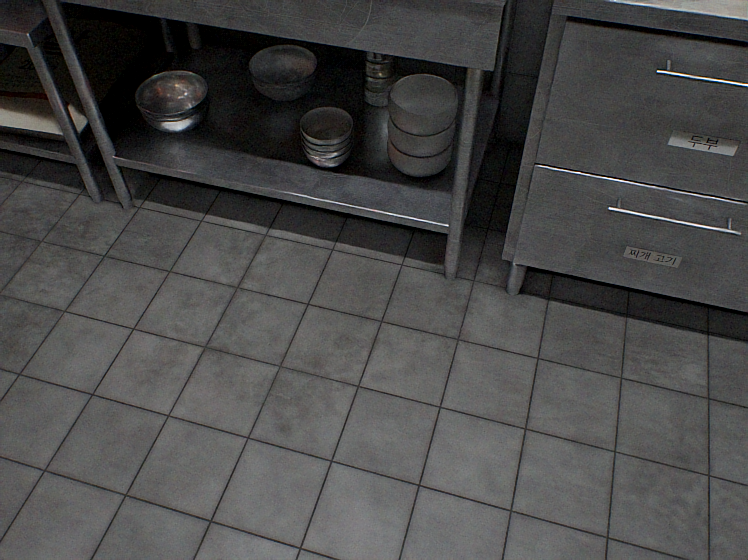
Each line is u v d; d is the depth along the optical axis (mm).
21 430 1628
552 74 1366
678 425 1625
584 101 1351
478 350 1760
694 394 1677
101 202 2105
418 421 1636
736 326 1802
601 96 1333
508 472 1555
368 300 1863
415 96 1835
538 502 1511
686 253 1558
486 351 1758
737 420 1632
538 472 1554
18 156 2240
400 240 1999
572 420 1635
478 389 1689
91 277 1919
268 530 1477
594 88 1325
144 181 2162
